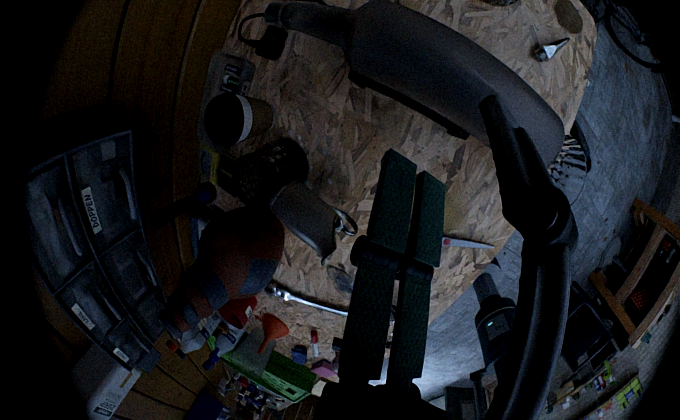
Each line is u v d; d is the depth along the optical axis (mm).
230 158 315
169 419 300
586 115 754
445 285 341
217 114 189
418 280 129
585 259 1117
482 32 184
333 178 306
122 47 82
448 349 1830
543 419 881
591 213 974
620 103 551
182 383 441
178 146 279
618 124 628
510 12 157
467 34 191
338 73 247
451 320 1639
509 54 185
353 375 82
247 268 225
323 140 287
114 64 86
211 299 183
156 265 297
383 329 102
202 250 209
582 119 780
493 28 177
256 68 261
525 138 64
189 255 422
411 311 116
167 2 104
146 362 171
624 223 846
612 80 523
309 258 376
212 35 221
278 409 1661
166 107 213
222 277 203
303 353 517
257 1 213
